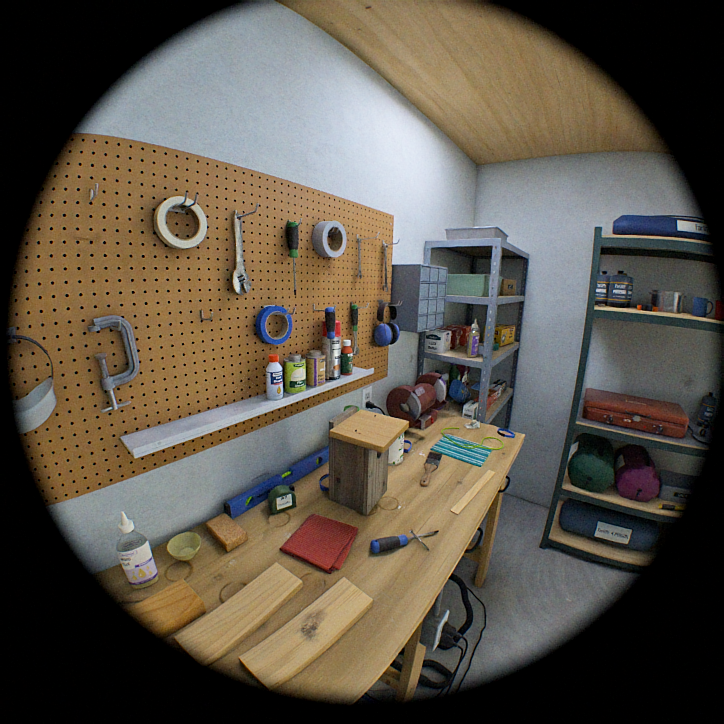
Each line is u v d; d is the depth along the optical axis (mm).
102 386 583
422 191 1586
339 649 523
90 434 584
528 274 2077
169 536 762
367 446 842
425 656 1185
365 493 898
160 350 688
